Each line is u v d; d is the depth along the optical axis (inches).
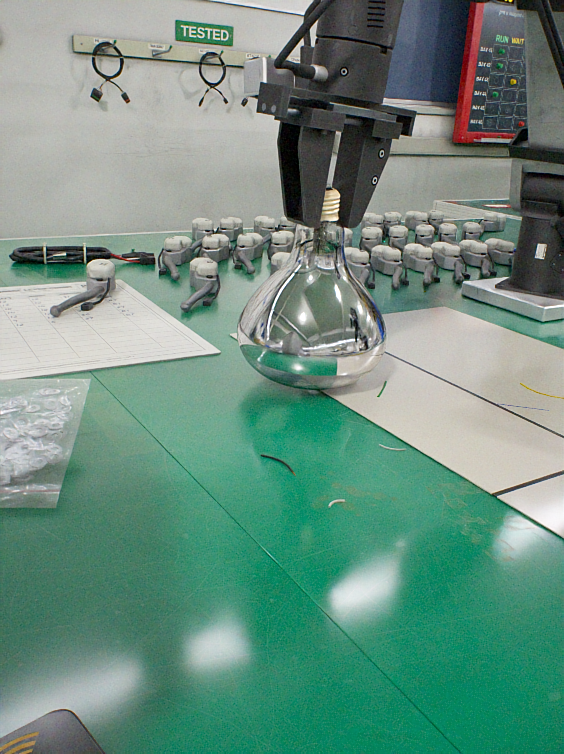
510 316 33.70
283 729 10.75
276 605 13.39
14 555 14.37
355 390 23.59
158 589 13.63
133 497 16.69
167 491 17.03
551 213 33.74
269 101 19.19
